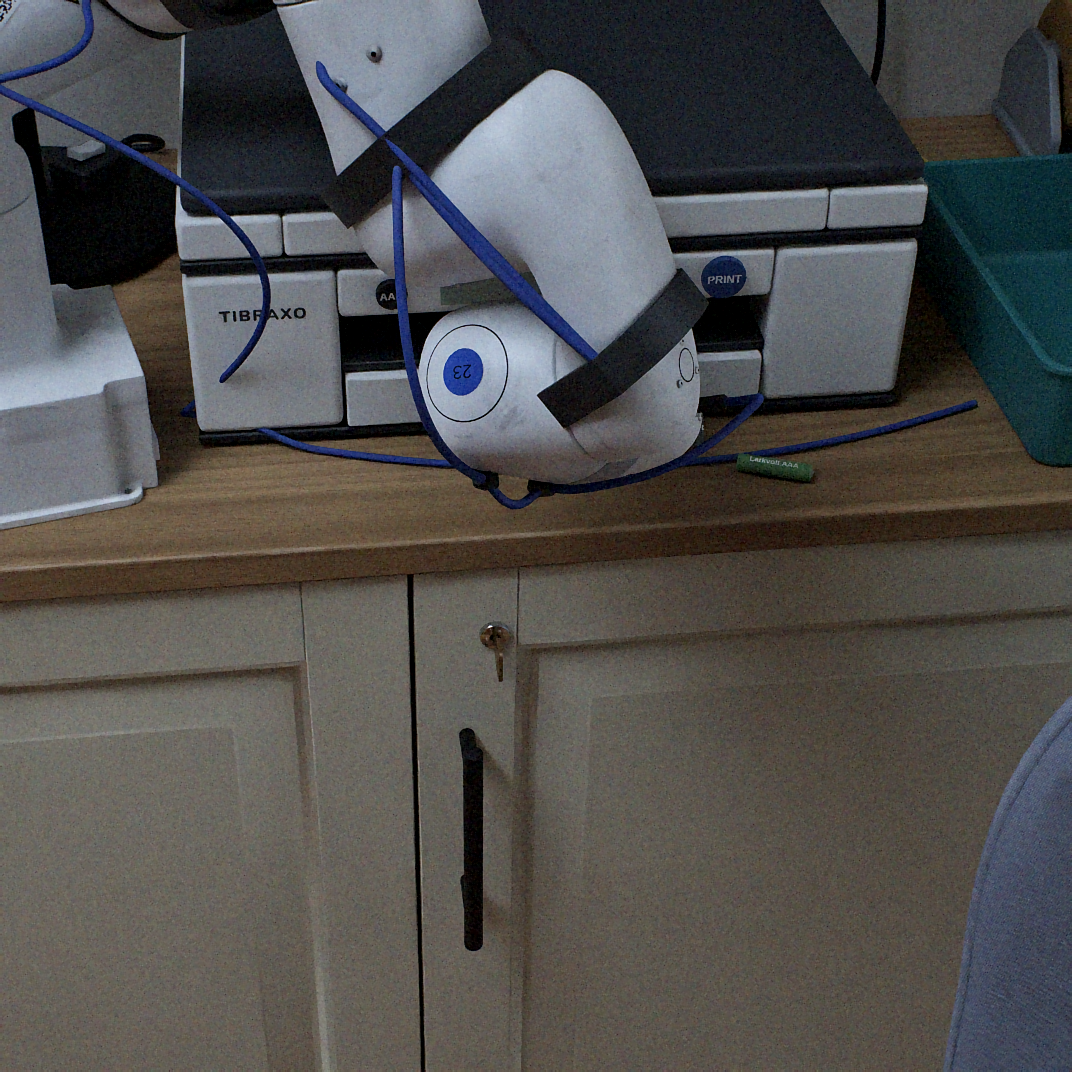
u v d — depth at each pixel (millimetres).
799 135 1074
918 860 1267
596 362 771
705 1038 1354
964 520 1081
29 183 981
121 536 1038
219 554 1027
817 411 1149
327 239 1031
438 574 1062
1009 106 1452
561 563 1062
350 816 1169
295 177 1021
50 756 1108
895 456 1112
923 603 1125
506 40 756
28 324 1008
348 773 1147
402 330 756
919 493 1083
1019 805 955
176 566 1027
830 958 1318
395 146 756
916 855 1264
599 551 1060
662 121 1085
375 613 1073
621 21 1200
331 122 777
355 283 1050
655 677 1137
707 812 1212
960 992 1000
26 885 1169
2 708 1087
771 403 1138
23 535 1037
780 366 1122
